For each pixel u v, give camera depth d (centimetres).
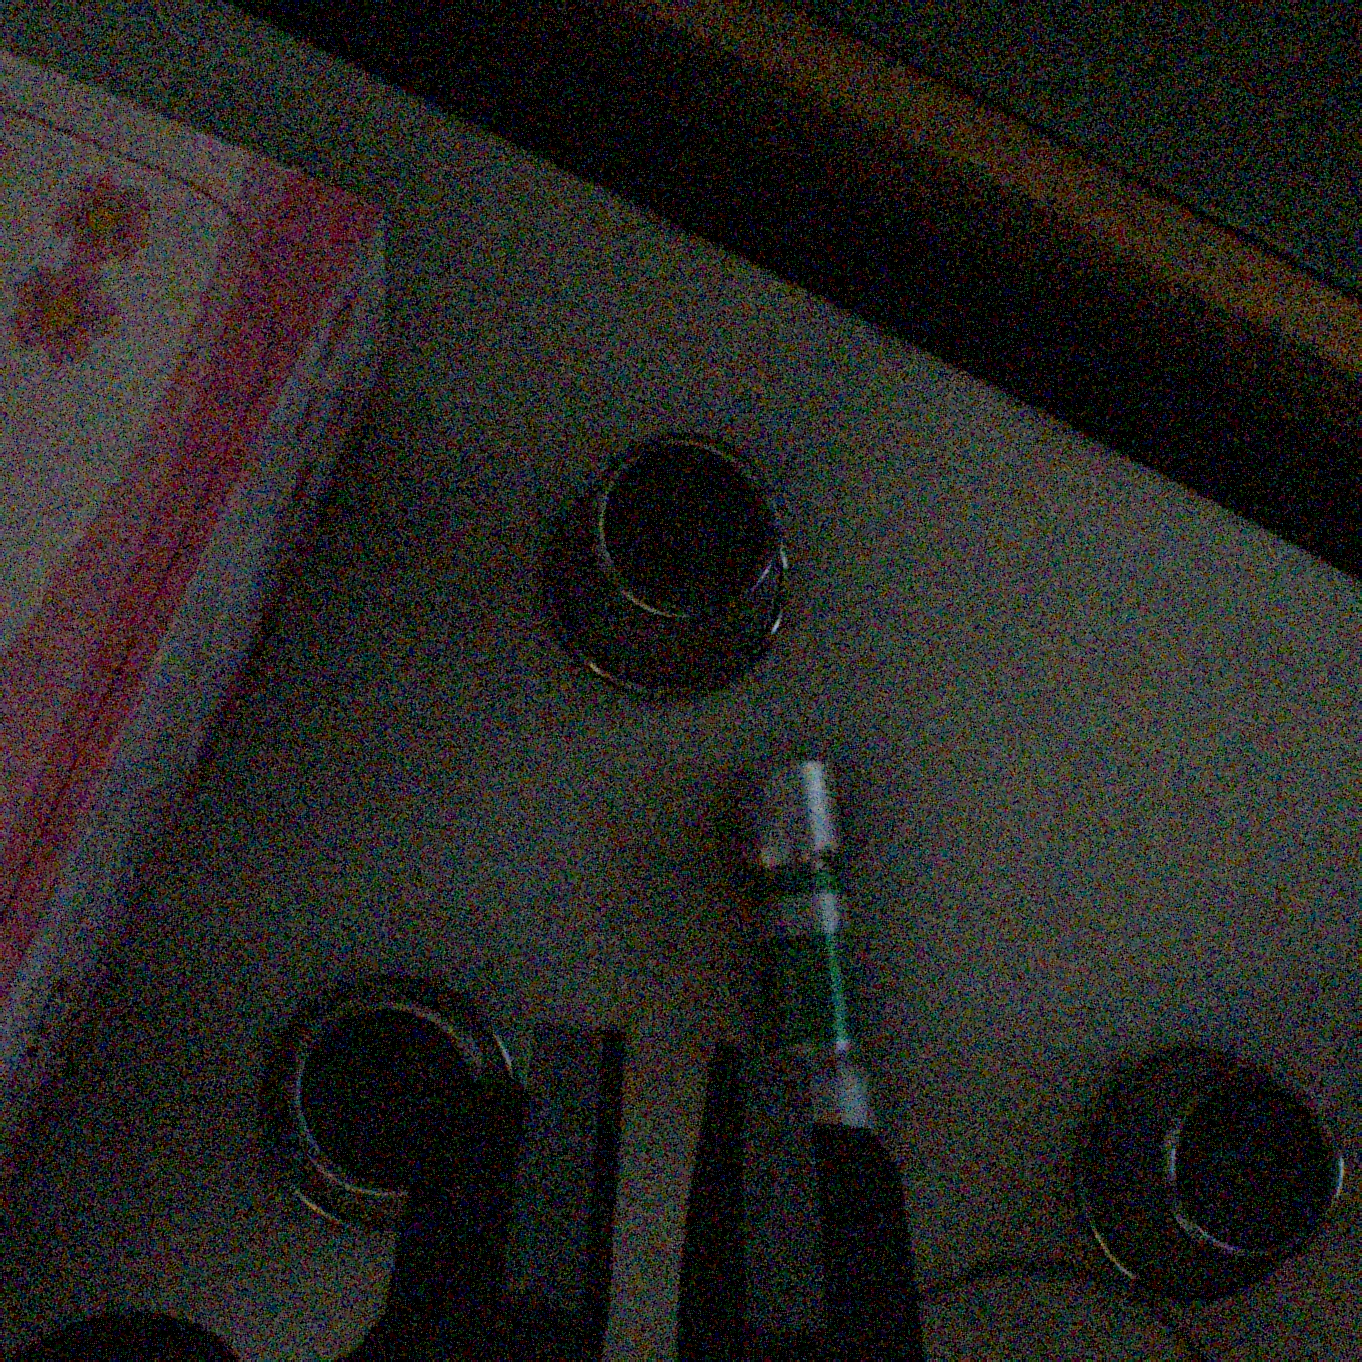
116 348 26.7
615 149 48.9
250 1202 30.2
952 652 33.0
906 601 33.1
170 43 33.9
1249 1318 31.2
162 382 26.6
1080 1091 31.7
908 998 31.8
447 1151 16.2
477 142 34.0
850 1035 30.4
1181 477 50.3
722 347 33.7
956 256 37.5
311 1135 28.2
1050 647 33.1
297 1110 28.1
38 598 25.9
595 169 50.2
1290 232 35.1
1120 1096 31.4
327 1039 28.5
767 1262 14.8
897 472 33.5
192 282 26.9
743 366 33.6
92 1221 29.9
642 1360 30.3
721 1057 17.1
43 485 26.2
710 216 49.7
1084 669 33.1
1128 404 48.4
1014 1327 30.9
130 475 26.3
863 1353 13.7
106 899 28.3
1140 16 35.7
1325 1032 32.3
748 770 31.2
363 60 50.5
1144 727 33.0
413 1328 13.6
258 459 26.6
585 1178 15.4
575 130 48.9
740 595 30.2
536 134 49.9
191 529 26.3
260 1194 30.3
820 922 30.6
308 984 31.0
